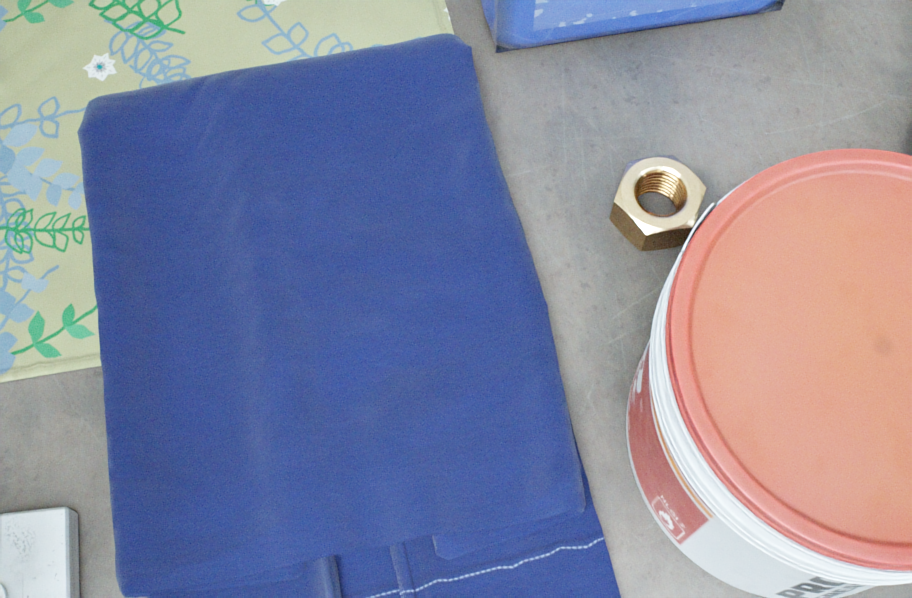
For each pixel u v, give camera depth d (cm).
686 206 58.1
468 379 56.3
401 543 53.0
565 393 56.9
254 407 55.0
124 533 51.4
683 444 43.5
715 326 43.4
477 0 66.3
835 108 63.6
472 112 60.9
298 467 53.3
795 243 44.8
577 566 53.1
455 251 58.8
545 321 57.0
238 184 59.2
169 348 56.7
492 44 65.1
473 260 58.5
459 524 53.0
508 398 55.7
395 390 55.6
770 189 45.6
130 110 60.3
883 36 65.6
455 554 52.9
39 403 56.5
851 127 63.1
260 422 54.6
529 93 63.8
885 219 45.3
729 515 42.7
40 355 57.4
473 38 65.2
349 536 52.7
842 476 41.1
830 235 45.0
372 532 53.2
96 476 55.1
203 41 65.0
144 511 52.1
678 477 47.0
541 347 56.2
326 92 61.5
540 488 53.4
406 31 65.3
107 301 55.7
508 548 53.4
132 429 53.6
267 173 59.6
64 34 65.3
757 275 44.3
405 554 52.7
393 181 60.5
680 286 43.6
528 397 55.4
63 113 63.1
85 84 63.9
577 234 60.4
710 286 44.1
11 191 61.2
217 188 59.6
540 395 55.1
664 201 61.2
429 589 52.3
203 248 58.8
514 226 58.8
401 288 58.0
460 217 59.5
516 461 54.5
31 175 61.6
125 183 59.1
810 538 39.8
